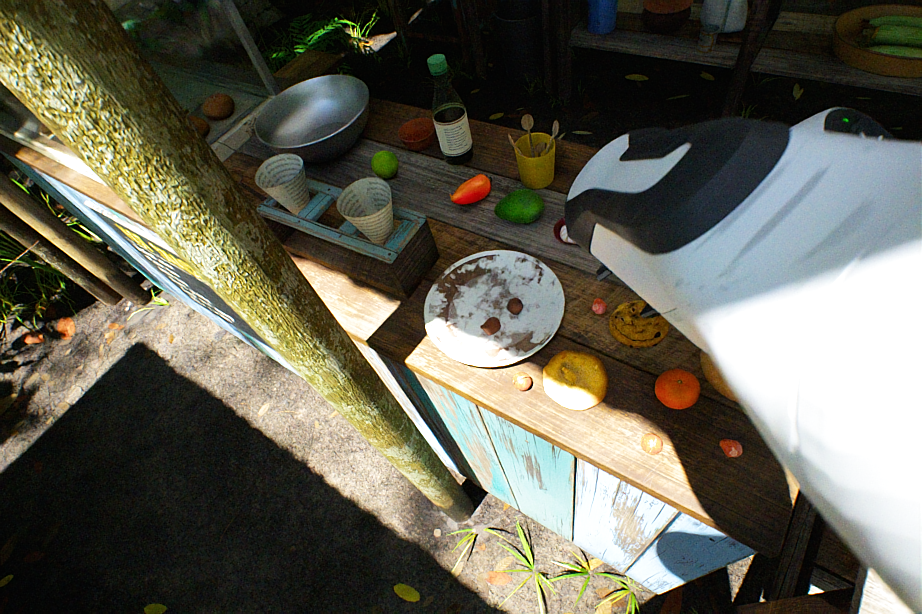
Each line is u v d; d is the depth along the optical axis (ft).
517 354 2.248
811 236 0.403
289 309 1.649
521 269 2.535
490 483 4.029
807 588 3.038
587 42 7.032
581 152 2.998
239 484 5.216
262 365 6.057
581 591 3.969
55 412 6.251
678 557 2.514
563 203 2.782
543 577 4.048
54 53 0.901
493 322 2.337
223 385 5.996
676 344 2.171
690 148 0.585
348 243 2.428
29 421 6.247
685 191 0.531
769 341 0.406
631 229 0.634
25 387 6.598
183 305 6.918
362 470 5.055
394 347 2.442
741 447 1.837
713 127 0.582
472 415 2.543
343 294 2.702
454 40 8.594
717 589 3.920
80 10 0.907
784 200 0.453
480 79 8.723
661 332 2.189
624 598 4.006
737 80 6.233
